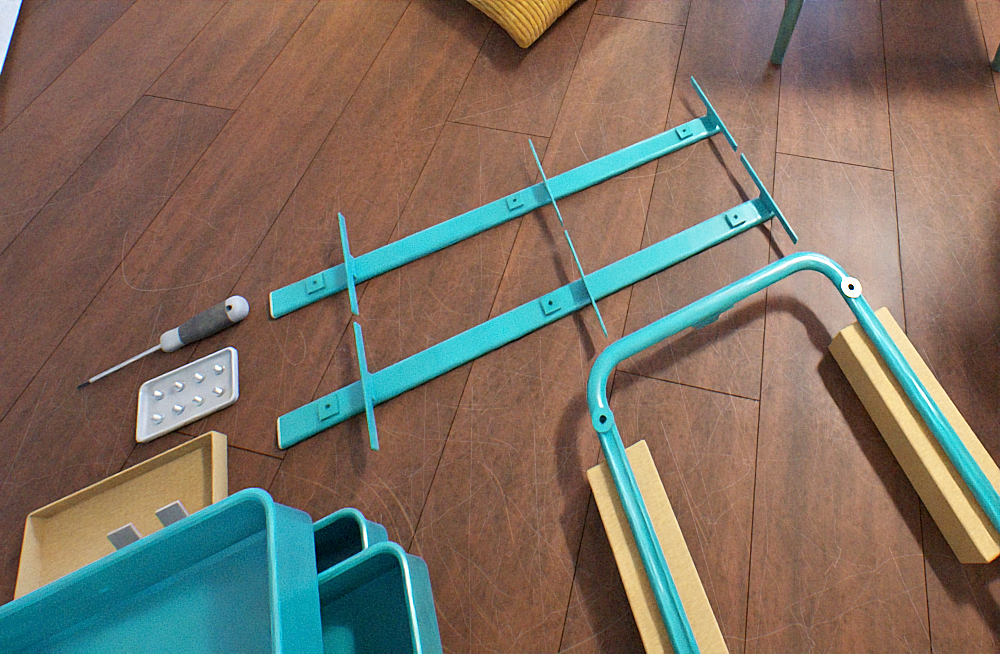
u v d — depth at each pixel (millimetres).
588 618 633
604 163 966
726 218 904
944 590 645
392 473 715
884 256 878
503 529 681
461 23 1186
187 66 1122
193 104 1066
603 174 953
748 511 689
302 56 1135
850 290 754
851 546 669
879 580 650
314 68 1116
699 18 1188
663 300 841
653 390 770
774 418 748
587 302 829
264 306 841
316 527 608
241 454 729
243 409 760
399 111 1052
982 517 627
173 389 771
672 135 998
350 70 1112
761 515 687
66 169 984
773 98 1062
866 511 688
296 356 799
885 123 1026
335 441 737
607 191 950
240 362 795
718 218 904
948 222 911
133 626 488
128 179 971
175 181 968
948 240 893
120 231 914
